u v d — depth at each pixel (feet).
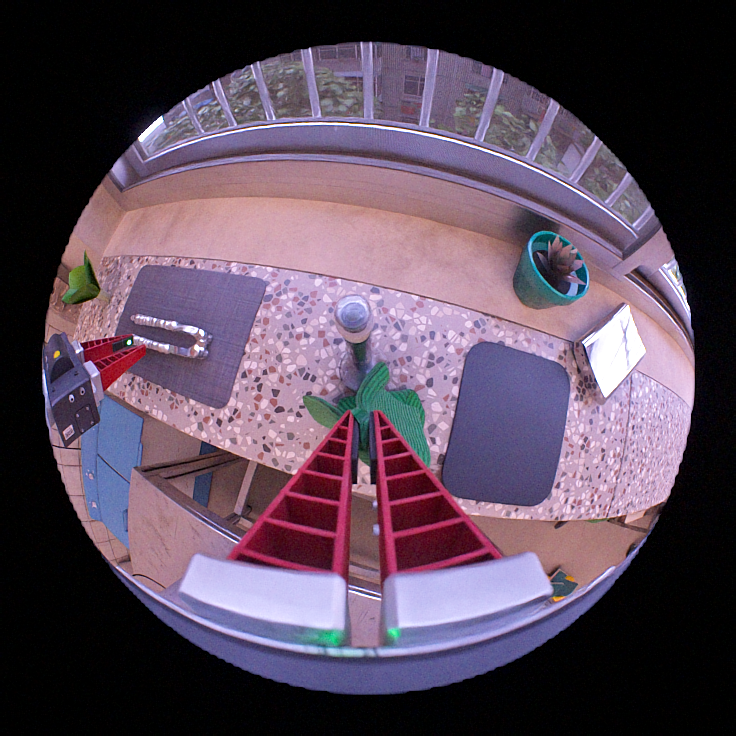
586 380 0.843
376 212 0.999
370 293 0.932
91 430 2.028
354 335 0.390
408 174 0.766
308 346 0.903
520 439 0.825
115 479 2.010
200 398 0.872
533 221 0.781
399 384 0.875
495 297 0.926
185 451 2.958
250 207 1.025
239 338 0.907
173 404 0.874
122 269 1.004
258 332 0.915
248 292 0.939
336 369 0.887
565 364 0.876
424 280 0.940
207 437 0.852
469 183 0.738
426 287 0.935
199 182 0.919
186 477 1.798
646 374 0.859
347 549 0.180
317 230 0.987
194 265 0.978
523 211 0.756
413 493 0.227
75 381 0.411
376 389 0.371
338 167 0.794
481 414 0.843
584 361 0.819
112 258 1.029
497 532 3.552
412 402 0.848
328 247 0.971
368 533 3.615
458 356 0.888
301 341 0.906
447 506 0.184
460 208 0.872
